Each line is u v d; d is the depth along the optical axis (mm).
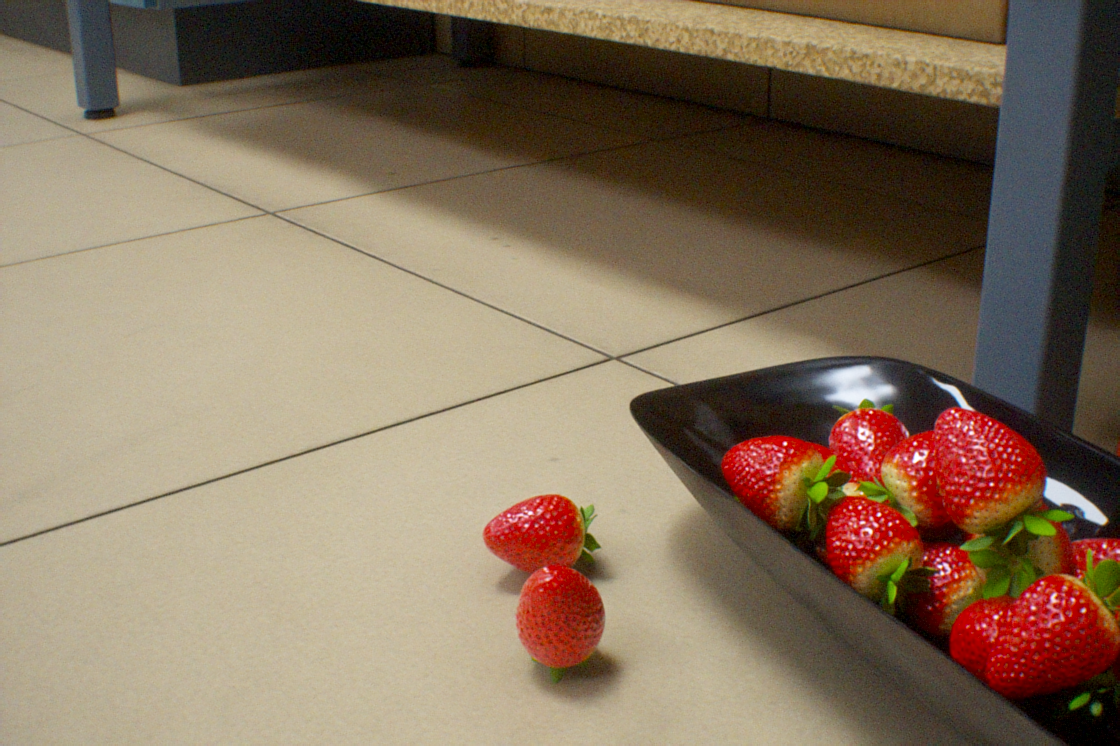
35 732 493
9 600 580
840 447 594
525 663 539
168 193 1251
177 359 852
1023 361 655
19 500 670
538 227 1133
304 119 1572
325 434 745
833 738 492
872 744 488
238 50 1830
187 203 1216
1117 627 417
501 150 1408
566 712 508
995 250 653
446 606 579
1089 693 460
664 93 1674
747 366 838
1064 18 594
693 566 610
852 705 511
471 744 490
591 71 1771
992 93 655
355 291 977
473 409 777
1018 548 469
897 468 520
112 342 881
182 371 833
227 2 1800
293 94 1725
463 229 1128
